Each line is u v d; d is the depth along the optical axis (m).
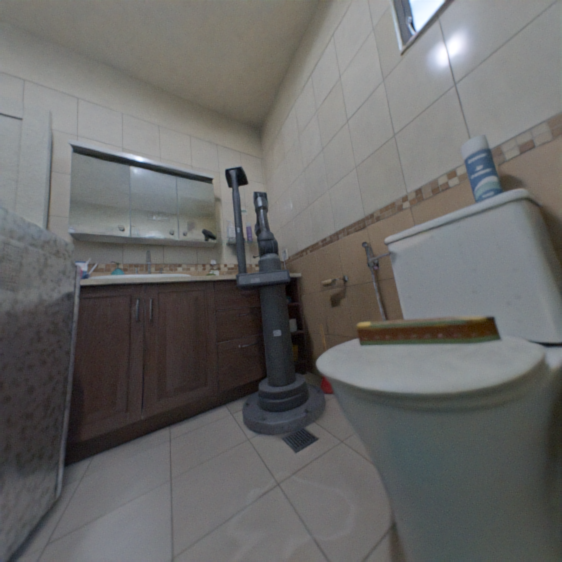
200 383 1.257
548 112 0.668
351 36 1.317
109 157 1.550
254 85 2.076
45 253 0.717
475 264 0.638
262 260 1.305
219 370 1.320
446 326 0.468
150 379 1.138
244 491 0.700
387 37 1.114
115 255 1.549
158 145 1.882
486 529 0.330
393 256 0.854
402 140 1.038
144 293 1.203
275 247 1.340
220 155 2.188
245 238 1.992
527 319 0.557
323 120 1.537
